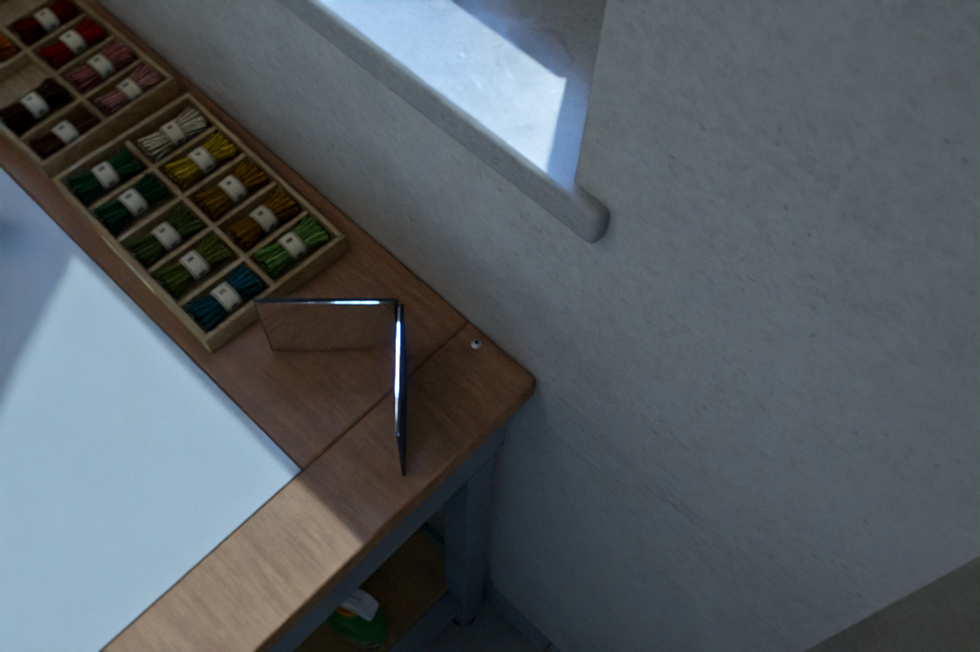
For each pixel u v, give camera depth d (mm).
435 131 643
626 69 460
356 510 736
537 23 621
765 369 543
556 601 1262
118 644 682
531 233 640
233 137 879
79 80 904
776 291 489
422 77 596
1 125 878
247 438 762
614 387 703
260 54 775
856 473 545
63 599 697
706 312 549
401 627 1334
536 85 595
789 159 421
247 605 698
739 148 439
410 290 833
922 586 574
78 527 723
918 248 400
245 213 857
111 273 832
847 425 521
